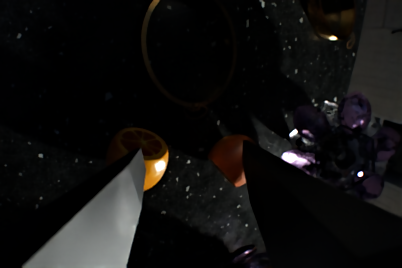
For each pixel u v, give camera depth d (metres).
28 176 0.103
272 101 0.168
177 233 0.162
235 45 0.124
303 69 0.175
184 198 0.155
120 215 0.059
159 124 0.131
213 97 0.127
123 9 0.103
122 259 0.058
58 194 0.113
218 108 0.147
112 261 0.053
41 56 0.092
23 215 0.106
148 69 0.105
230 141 0.135
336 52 0.191
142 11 0.108
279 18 0.149
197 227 0.170
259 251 0.225
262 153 0.065
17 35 0.084
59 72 0.098
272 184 0.052
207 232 0.177
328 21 0.174
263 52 0.151
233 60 0.126
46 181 0.108
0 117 0.090
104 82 0.110
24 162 0.100
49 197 0.111
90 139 0.114
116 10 0.102
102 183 0.054
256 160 0.061
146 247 0.152
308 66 0.177
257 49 0.148
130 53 0.111
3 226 0.102
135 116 0.123
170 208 0.152
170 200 0.150
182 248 0.169
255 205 0.067
